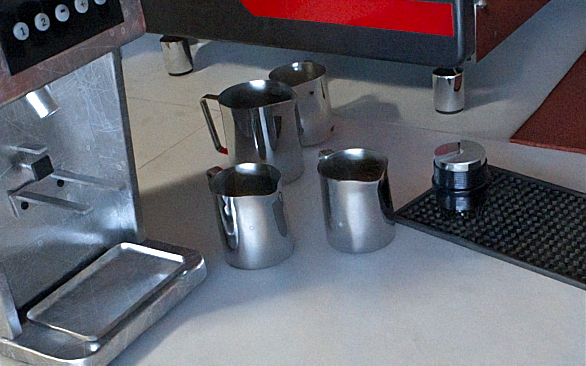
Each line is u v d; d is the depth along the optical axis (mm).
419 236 1010
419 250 987
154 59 1518
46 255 874
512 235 992
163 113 1328
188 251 952
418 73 1399
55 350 826
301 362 842
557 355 832
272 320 897
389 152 1182
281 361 845
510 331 864
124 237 969
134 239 964
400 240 1005
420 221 1027
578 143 1167
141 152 1224
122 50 1565
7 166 805
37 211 850
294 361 844
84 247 918
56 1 685
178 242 1027
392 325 881
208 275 968
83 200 901
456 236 991
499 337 858
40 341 838
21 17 659
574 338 851
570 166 1127
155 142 1247
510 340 853
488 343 851
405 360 837
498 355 836
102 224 934
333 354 849
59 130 850
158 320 907
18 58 667
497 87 1339
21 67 671
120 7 746
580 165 1128
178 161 1195
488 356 836
